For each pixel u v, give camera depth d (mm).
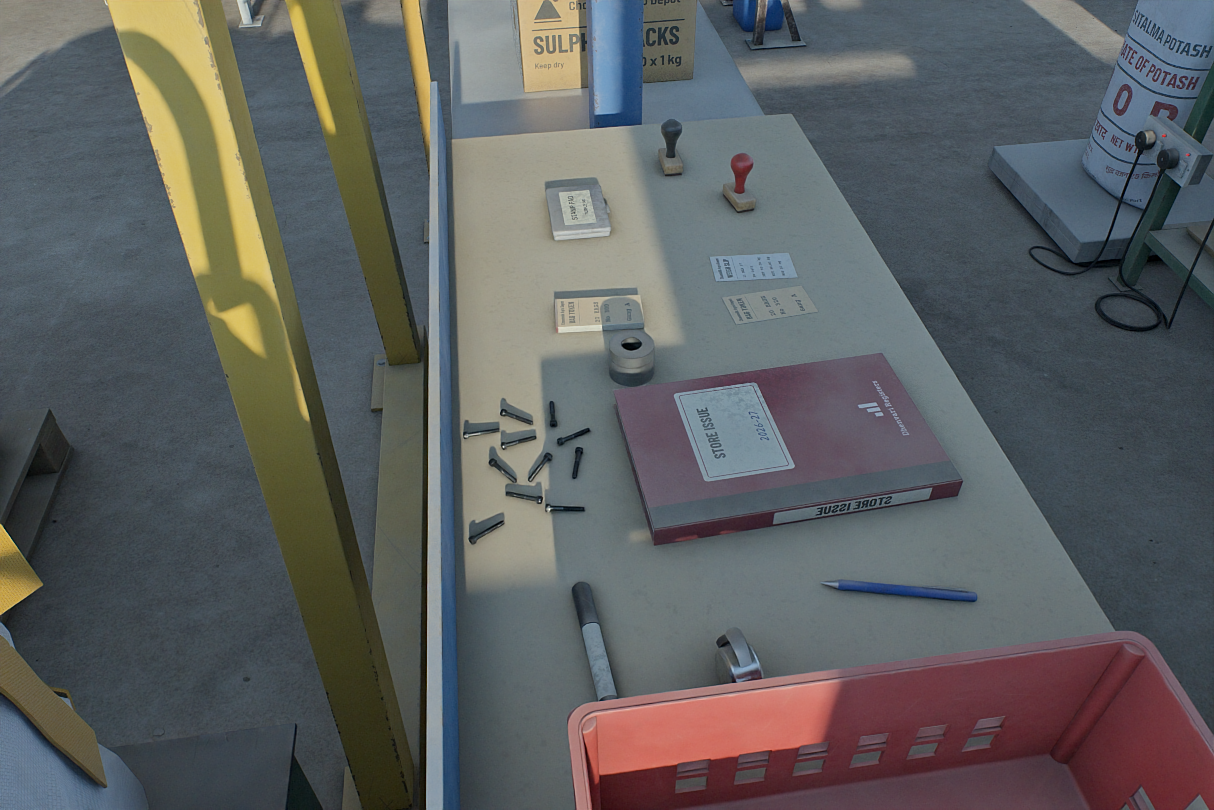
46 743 599
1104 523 2084
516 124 1813
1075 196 2901
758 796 712
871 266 1240
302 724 1753
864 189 3159
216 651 1871
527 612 847
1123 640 625
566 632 831
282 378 1055
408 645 1761
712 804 709
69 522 2123
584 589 844
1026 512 926
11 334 2633
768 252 1267
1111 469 2204
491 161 1462
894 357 1102
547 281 1224
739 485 925
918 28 4180
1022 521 918
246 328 1015
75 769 631
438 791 625
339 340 2595
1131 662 626
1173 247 2530
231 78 912
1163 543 2041
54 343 2601
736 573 876
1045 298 2698
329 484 1159
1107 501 2131
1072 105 3601
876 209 3064
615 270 1240
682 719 611
